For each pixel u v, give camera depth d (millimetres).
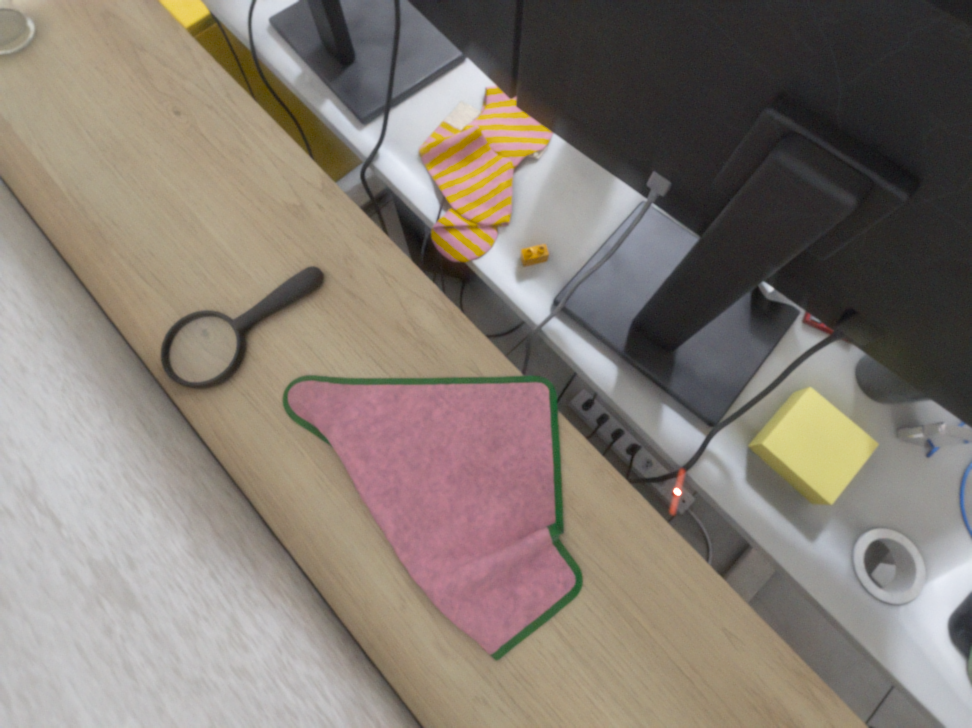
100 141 582
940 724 477
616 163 479
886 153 282
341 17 618
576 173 644
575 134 487
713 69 315
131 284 531
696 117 350
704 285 422
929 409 558
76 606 224
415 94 679
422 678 428
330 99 676
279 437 486
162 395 491
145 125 588
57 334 403
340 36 637
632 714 421
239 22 714
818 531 522
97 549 262
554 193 636
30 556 224
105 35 626
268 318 521
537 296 596
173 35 627
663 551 457
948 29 225
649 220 611
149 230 549
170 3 907
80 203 558
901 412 557
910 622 498
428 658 433
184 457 429
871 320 379
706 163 374
